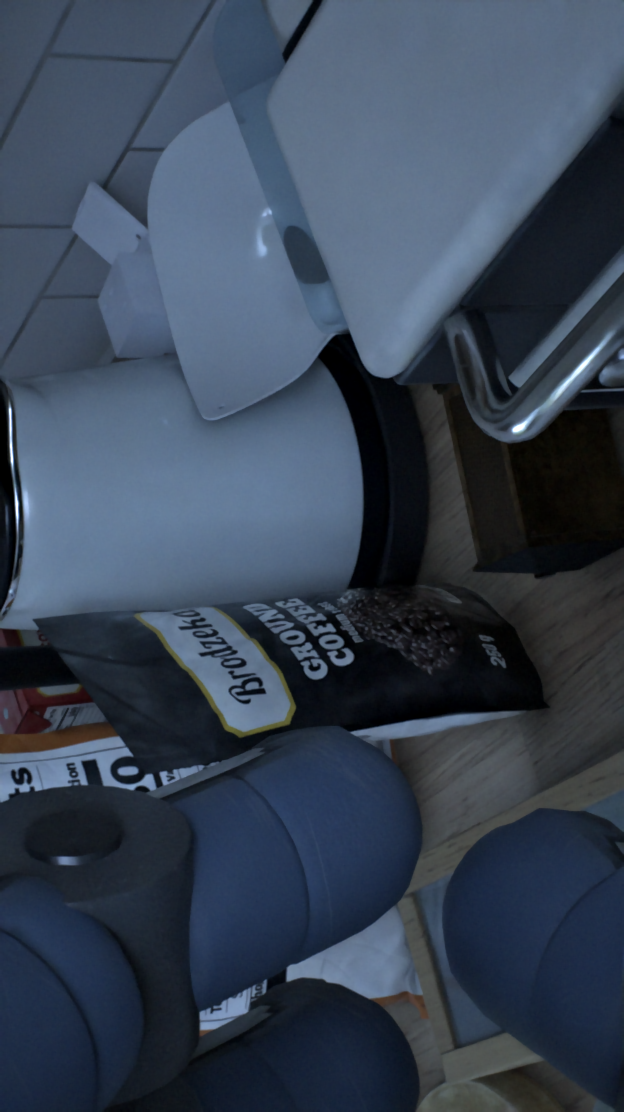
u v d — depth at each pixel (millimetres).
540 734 934
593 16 405
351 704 875
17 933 122
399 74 466
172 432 952
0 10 951
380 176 477
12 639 1150
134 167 1108
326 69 494
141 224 1102
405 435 991
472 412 466
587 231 457
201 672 866
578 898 148
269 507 968
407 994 1043
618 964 142
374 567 1009
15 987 118
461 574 979
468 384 467
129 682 866
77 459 930
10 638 1150
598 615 890
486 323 475
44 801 138
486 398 462
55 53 993
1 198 1098
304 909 139
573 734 913
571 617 907
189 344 984
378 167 477
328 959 1004
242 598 989
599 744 897
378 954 1021
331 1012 154
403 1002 1047
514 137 430
